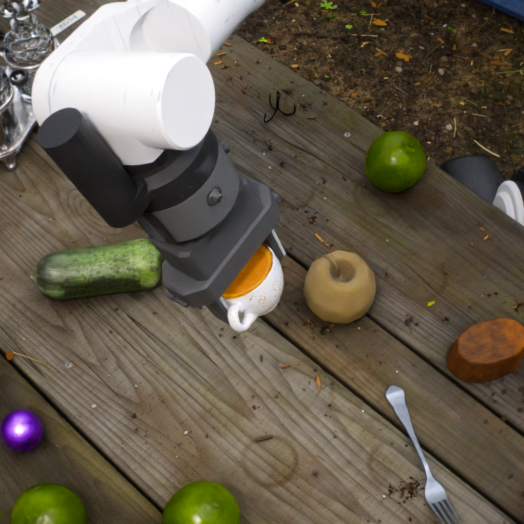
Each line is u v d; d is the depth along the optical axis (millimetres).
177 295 741
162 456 870
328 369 934
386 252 1017
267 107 1144
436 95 2276
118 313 964
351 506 843
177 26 652
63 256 945
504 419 897
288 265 1004
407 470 865
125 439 879
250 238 743
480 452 877
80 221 1034
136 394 908
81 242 1017
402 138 1018
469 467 867
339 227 1036
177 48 669
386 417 905
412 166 1014
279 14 2445
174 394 910
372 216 1046
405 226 1038
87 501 840
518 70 2343
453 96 2276
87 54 609
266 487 853
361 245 1022
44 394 911
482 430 891
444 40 2400
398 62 2339
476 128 2213
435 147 2173
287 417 897
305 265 1008
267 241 792
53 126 574
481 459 872
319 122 1130
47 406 898
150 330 952
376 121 2213
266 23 2422
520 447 880
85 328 952
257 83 1168
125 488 849
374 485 856
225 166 673
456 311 973
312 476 861
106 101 580
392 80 2304
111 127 589
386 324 963
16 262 999
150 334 950
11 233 1022
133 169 631
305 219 1041
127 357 933
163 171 630
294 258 1015
